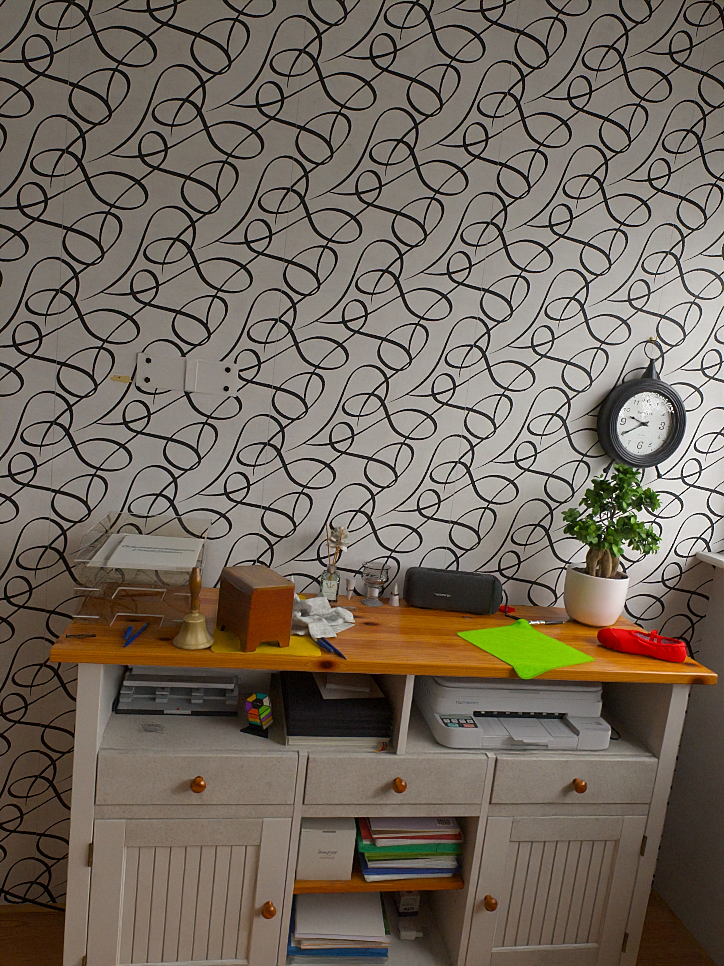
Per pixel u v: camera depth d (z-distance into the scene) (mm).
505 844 1484
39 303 1550
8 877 1767
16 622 1661
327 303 1661
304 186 1607
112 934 1359
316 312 1660
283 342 1659
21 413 1583
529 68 1650
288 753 1367
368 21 1570
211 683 1466
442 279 1700
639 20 1676
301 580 1768
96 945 1357
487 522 1831
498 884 1499
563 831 1505
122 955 1380
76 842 1313
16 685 1687
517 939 1543
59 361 1578
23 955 1637
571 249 1744
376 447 1743
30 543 1636
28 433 1593
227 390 1650
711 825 1906
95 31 1478
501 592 1701
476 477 1804
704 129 1751
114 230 1551
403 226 1662
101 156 1521
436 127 1636
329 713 1403
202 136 1550
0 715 1692
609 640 1554
